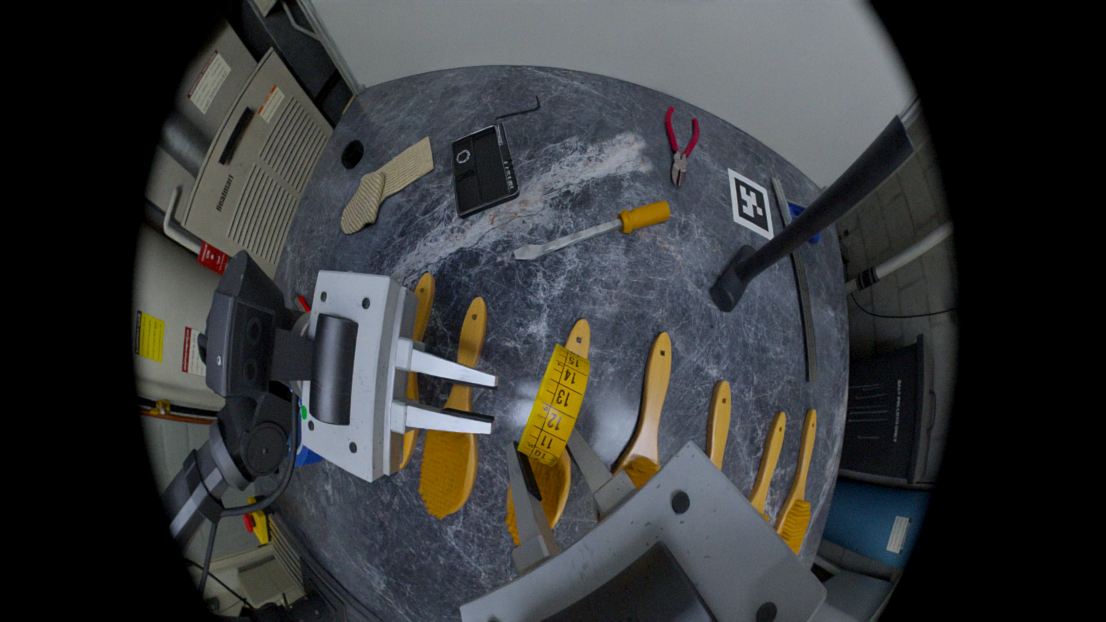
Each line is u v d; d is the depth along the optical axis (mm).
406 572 243
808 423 232
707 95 322
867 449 316
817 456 227
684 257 301
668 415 268
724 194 316
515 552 90
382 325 133
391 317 142
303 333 123
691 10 205
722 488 59
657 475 75
